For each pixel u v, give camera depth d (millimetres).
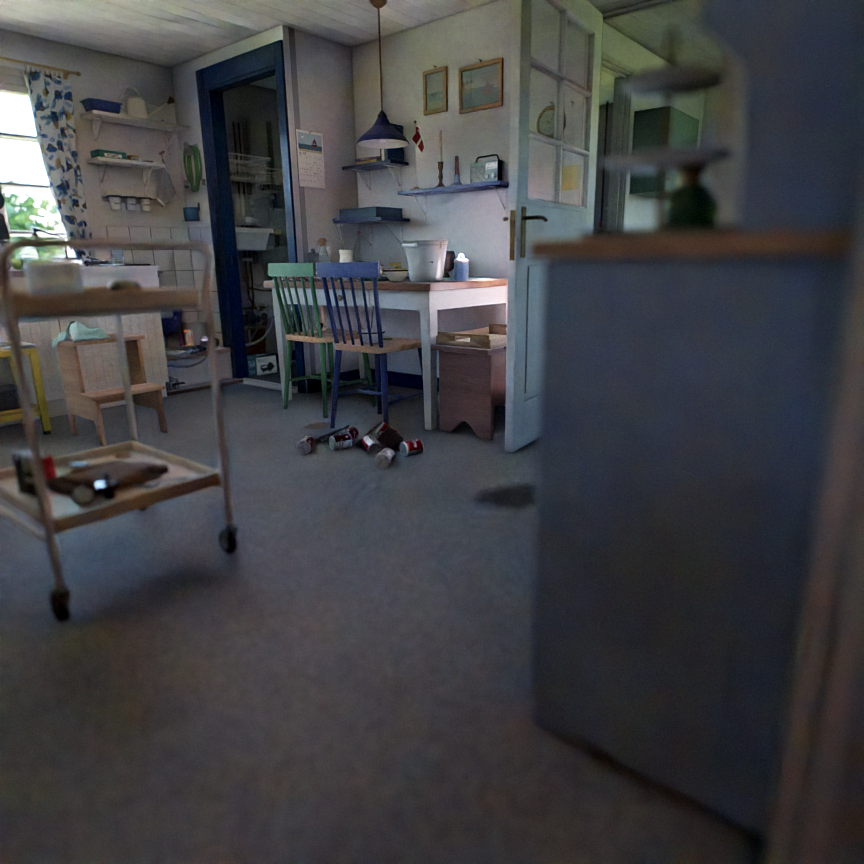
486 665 1365
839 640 740
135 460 2037
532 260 2787
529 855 929
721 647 928
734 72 1641
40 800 1037
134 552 1928
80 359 3680
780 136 749
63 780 1076
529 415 2949
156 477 1847
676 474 917
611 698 1071
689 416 887
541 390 1034
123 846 952
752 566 875
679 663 977
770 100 748
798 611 849
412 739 1157
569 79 2833
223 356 4654
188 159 4493
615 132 4206
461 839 956
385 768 1092
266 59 3789
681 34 3930
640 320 903
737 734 940
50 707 1255
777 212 768
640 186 4273
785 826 840
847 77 698
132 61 4252
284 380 3976
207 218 4554
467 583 1714
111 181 4266
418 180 3967
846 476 710
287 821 991
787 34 724
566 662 1116
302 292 3682
